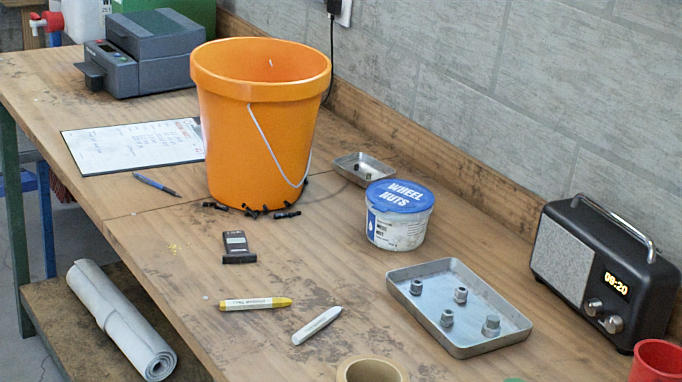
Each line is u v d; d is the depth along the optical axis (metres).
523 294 1.462
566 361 1.308
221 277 1.427
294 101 1.518
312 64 1.666
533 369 1.284
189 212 1.609
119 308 2.312
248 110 1.506
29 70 2.176
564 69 1.497
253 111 1.506
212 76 1.489
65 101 2.021
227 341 1.279
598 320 1.351
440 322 1.358
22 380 2.465
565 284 1.409
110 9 2.593
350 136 1.987
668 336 1.391
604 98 1.438
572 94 1.493
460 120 1.749
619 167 1.440
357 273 1.475
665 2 1.306
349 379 1.193
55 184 3.428
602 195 1.481
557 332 1.373
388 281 1.417
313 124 1.605
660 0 1.313
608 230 1.367
